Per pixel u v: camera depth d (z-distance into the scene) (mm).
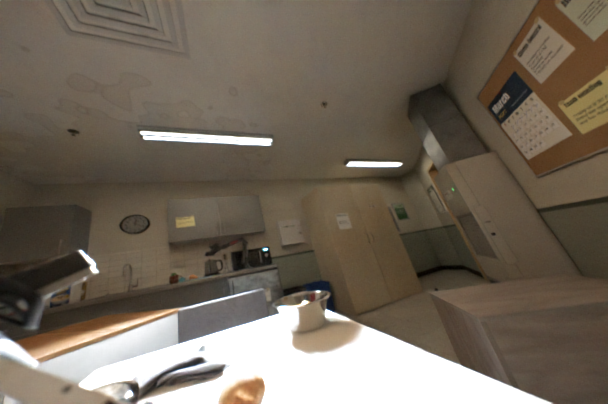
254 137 2127
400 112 2230
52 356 690
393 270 2774
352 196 3075
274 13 1114
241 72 1424
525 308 792
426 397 276
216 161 2560
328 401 301
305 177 3672
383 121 2344
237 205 2738
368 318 2200
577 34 810
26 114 1448
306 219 3354
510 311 790
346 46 1374
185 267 2503
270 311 2096
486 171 1565
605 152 888
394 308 2359
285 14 1128
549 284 994
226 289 2074
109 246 2337
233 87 1534
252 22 1138
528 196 1436
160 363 540
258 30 1183
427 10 1240
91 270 187
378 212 3125
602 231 1037
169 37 1138
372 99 1942
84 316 1647
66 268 173
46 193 2337
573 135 975
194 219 2475
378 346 428
